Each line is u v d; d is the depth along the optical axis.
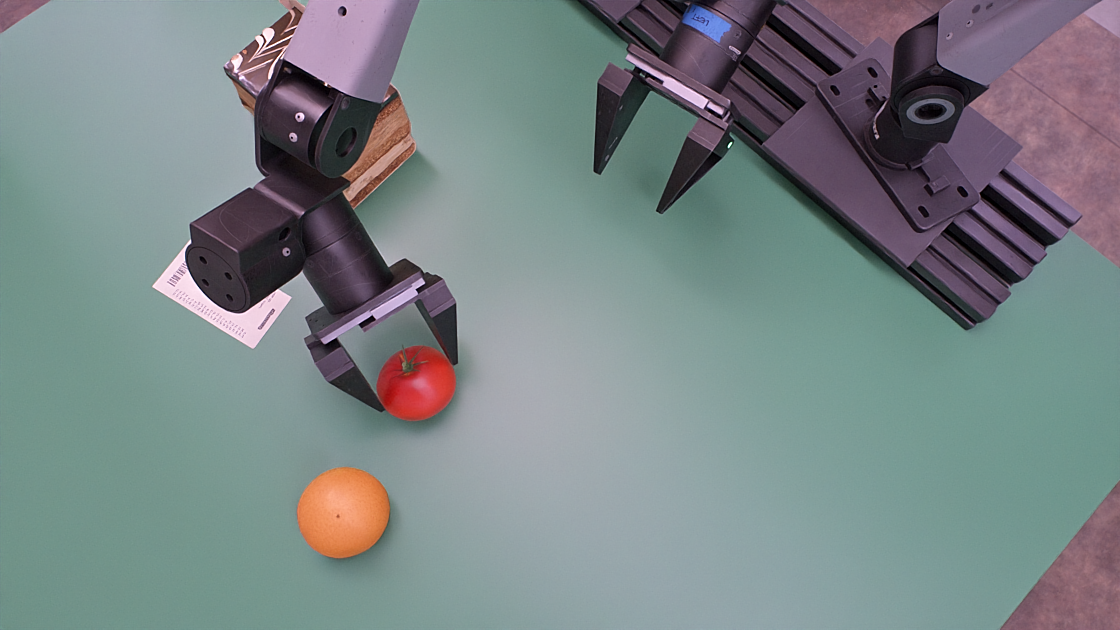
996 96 1.859
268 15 0.869
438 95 0.839
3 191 0.802
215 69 0.848
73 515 0.705
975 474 0.719
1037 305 0.769
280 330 0.758
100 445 0.724
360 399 0.649
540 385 0.743
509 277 0.776
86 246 0.784
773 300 0.769
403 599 0.684
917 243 0.738
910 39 0.651
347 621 0.678
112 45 0.857
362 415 0.733
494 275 0.776
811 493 0.713
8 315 0.762
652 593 0.686
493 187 0.806
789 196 0.804
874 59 0.788
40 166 0.811
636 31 0.828
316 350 0.627
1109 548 1.546
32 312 0.763
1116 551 1.544
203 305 0.765
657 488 0.714
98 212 0.796
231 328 0.758
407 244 0.786
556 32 0.864
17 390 0.739
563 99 0.838
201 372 0.745
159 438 0.726
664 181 0.809
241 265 0.513
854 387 0.743
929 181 0.749
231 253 0.507
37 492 0.711
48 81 0.842
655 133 0.826
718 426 0.731
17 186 0.804
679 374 0.746
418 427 0.730
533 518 0.705
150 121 0.828
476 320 0.762
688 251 0.785
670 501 0.710
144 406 0.735
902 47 0.658
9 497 0.709
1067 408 0.738
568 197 0.803
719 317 0.764
